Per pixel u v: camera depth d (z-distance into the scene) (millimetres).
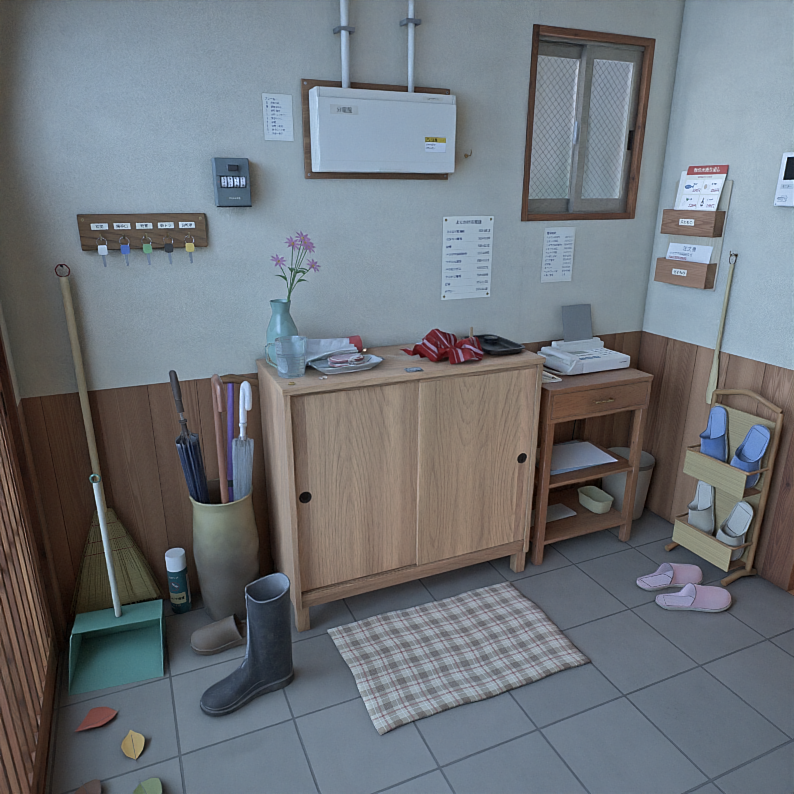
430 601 2216
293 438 1857
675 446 2664
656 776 1555
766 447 2154
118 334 1902
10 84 1619
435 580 2336
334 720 1718
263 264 2013
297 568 1972
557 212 2427
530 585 2307
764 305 2211
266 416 2060
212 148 1853
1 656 1336
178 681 1854
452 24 2026
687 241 2467
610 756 1610
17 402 1784
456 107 2114
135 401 1980
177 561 2085
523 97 2201
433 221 2204
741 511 2272
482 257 2323
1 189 1678
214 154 1860
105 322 1877
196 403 2060
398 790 1518
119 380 1942
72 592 2082
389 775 1557
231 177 1843
